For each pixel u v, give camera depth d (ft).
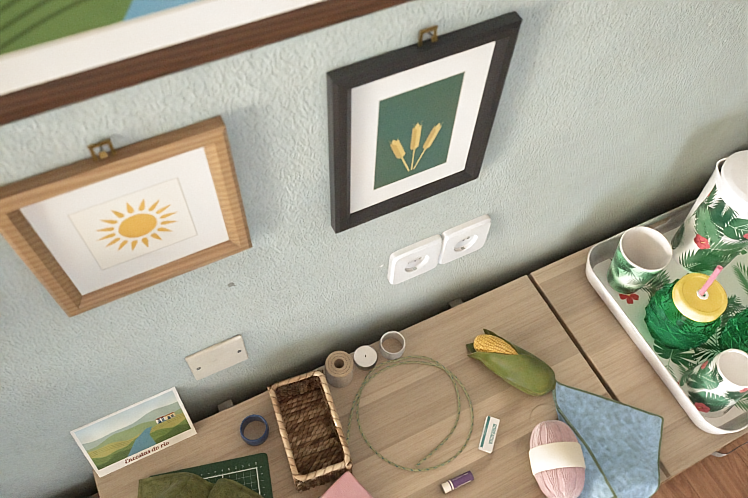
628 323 3.631
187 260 2.332
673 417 3.500
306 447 3.323
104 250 2.104
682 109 3.312
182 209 2.119
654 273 3.574
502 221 3.387
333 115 2.061
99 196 1.904
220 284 2.628
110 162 1.799
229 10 1.612
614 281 3.800
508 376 3.448
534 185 3.224
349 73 1.960
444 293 3.809
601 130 3.087
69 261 2.069
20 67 1.480
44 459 3.142
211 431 3.370
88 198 1.890
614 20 2.432
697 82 3.149
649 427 3.454
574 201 3.612
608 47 2.557
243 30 1.663
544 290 3.864
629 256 3.873
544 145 2.948
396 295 3.515
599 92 2.799
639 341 3.610
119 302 2.410
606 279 3.903
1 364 2.380
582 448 3.297
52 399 2.737
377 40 1.958
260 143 2.080
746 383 3.235
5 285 2.060
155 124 1.823
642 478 3.223
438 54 2.044
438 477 3.295
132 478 3.237
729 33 2.911
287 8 1.687
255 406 3.445
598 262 3.960
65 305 2.189
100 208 1.945
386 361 3.586
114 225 2.032
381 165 2.439
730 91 3.406
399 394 3.508
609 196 3.790
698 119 3.502
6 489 3.211
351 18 1.772
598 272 3.926
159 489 3.190
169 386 3.137
